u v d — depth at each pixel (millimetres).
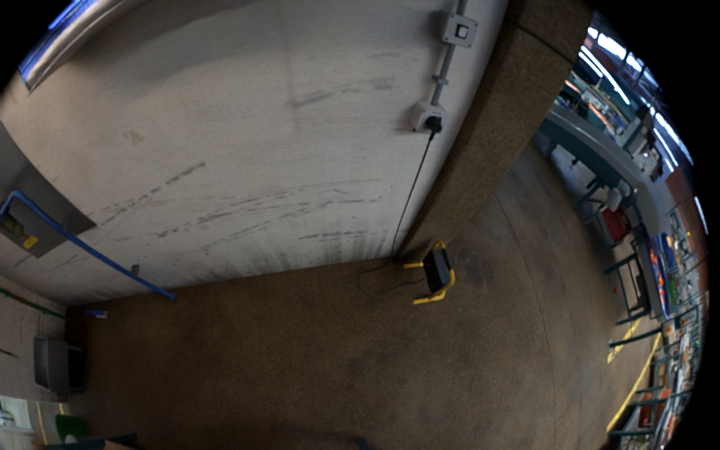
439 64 352
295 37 288
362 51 333
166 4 121
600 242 1511
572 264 1400
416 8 220
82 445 490
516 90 338
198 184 620
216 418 1070
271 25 252
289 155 602
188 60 269
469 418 1061
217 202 720
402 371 1174
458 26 222
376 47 323
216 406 1095
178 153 490
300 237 1042
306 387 1148
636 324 1131
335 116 499
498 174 673
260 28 253
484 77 357
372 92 439
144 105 320
